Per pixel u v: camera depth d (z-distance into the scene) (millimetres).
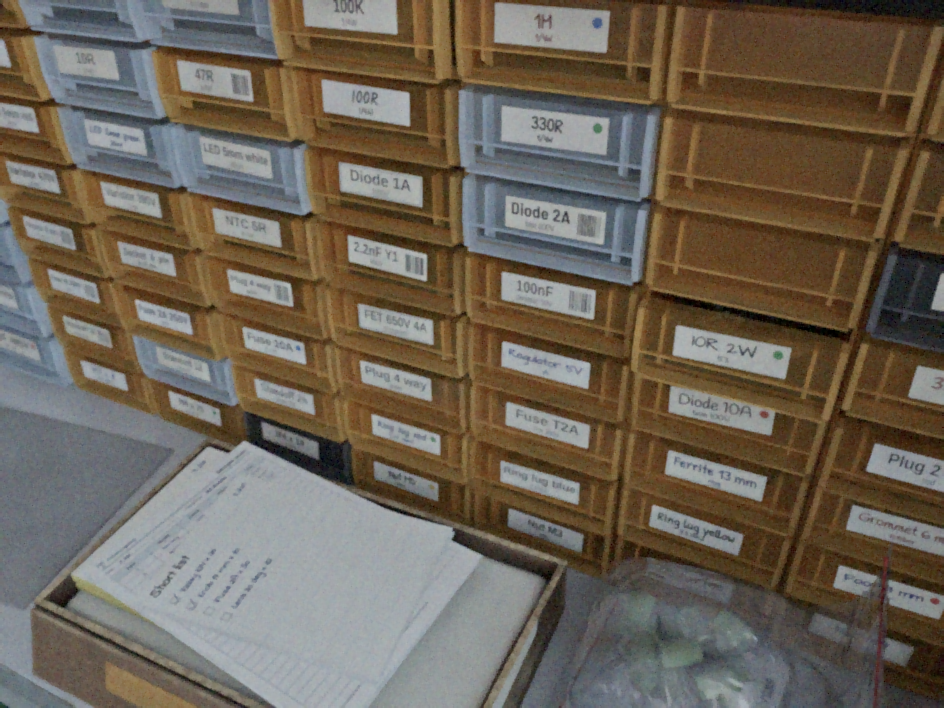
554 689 445
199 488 507
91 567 457
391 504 502
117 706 428
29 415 654
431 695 406
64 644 437
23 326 667
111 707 431
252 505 492
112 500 573
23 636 484
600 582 504
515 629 436
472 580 463
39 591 509
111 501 572
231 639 416
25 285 640
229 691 401
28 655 473
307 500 494
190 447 619
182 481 516
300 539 468
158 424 643
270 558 457
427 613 425
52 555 533
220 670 421
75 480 591
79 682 438
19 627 489
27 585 513
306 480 510
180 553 462
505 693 421
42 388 687
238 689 413
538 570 471
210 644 414
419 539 465
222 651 410
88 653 429
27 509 568
